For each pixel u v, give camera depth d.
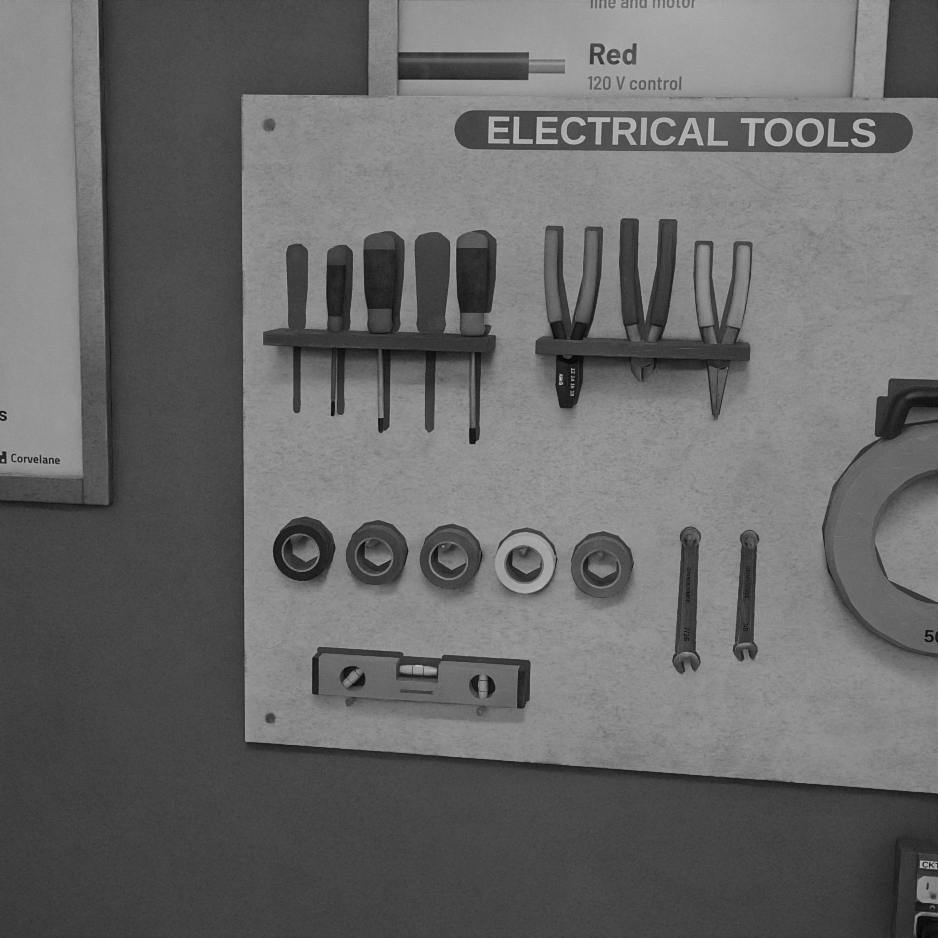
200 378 1.617
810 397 1.503
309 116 1.538
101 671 1.689
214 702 1.673
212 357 1.611
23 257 1.620
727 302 1.501
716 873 1.612
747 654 1.553
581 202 1.508
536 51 1.501
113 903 1.732
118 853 1.721
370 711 1.629
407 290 1.550
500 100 1.505
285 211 1.558
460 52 1.513
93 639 1.685
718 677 1.562
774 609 1.542
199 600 1.657
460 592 1.592
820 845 1.589
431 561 1.573
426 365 1.559
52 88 1.586
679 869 1.618
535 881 1.646
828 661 1.541
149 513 1.651
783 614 1.541
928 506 1.501
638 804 1.614
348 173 1.541
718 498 1.533
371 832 1.668
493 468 1.565
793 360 1.500
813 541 1.524
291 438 1.595
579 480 1.553
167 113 1.578
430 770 1.645
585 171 1.503
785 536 1.528
